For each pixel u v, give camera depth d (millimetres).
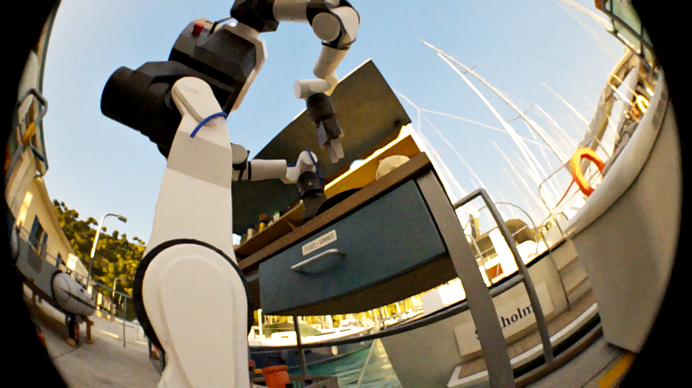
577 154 1173
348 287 401
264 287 553
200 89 309
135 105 238
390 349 1695
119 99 213
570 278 971
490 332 221
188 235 209
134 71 226
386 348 1718
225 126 321
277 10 431
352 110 1177
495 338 211
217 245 232
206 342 124
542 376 327
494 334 215
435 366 1415
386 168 528
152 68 262
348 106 1152
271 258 586
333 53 495
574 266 976
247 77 476
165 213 199
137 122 258
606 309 191
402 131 1232
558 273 1017
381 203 440
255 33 498
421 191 408
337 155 631
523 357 773
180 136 248
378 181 458
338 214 489
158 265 138
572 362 242
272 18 463
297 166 769
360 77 1023
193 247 176
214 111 308
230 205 279
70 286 522
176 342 104
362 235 435
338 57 509
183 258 156
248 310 198
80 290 700
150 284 122
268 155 1304
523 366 939
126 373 594
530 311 1100
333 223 506
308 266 488
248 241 1465
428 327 1590
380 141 1405
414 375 1478
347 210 478
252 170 665
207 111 296
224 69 403
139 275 130
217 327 140
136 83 231
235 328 154
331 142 630
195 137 265
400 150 1045
